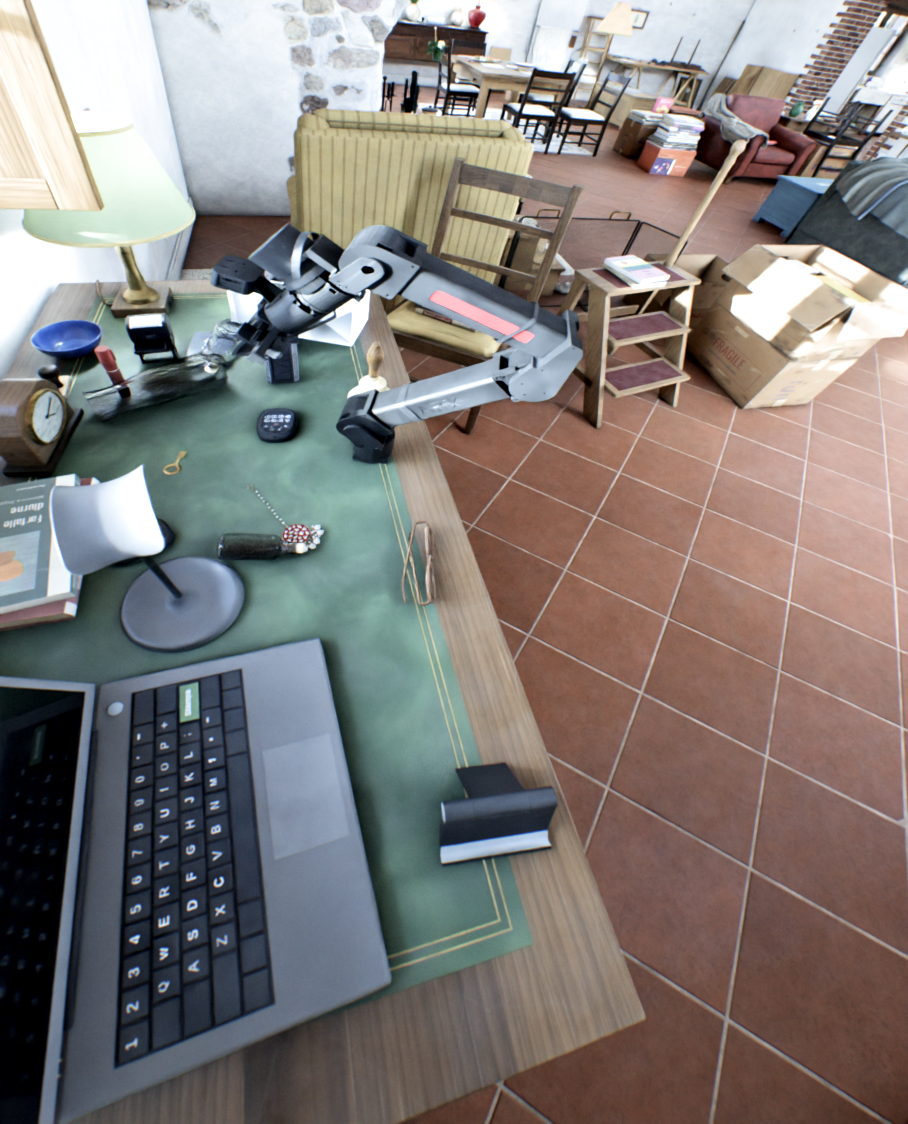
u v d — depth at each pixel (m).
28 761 0.402
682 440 1.972
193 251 2.723
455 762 0.507
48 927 0.354
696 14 7.659
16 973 0.322
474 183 1.627
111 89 1.638
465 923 0.412
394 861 0.440
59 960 0.350
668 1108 0.721
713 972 0.844
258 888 0.404
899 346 2.802
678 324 1.958
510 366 0.634
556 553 1.512
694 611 1.407
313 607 0.620
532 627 1.325
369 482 0.784
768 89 7.624
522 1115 0.703
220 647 0.570
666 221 3.975
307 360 1.001
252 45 2.434
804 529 1.684
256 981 0.363
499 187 1.611
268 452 0.808
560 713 1.164
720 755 1.124
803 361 1.934
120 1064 0.325
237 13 2.319
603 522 1.621
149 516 0.396
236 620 0.596
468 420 1.807
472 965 0.393
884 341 2.826
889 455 2.038
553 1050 0.361
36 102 0.556
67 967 0.353
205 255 2.700
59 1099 0.311
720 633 1.362
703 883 0.941
